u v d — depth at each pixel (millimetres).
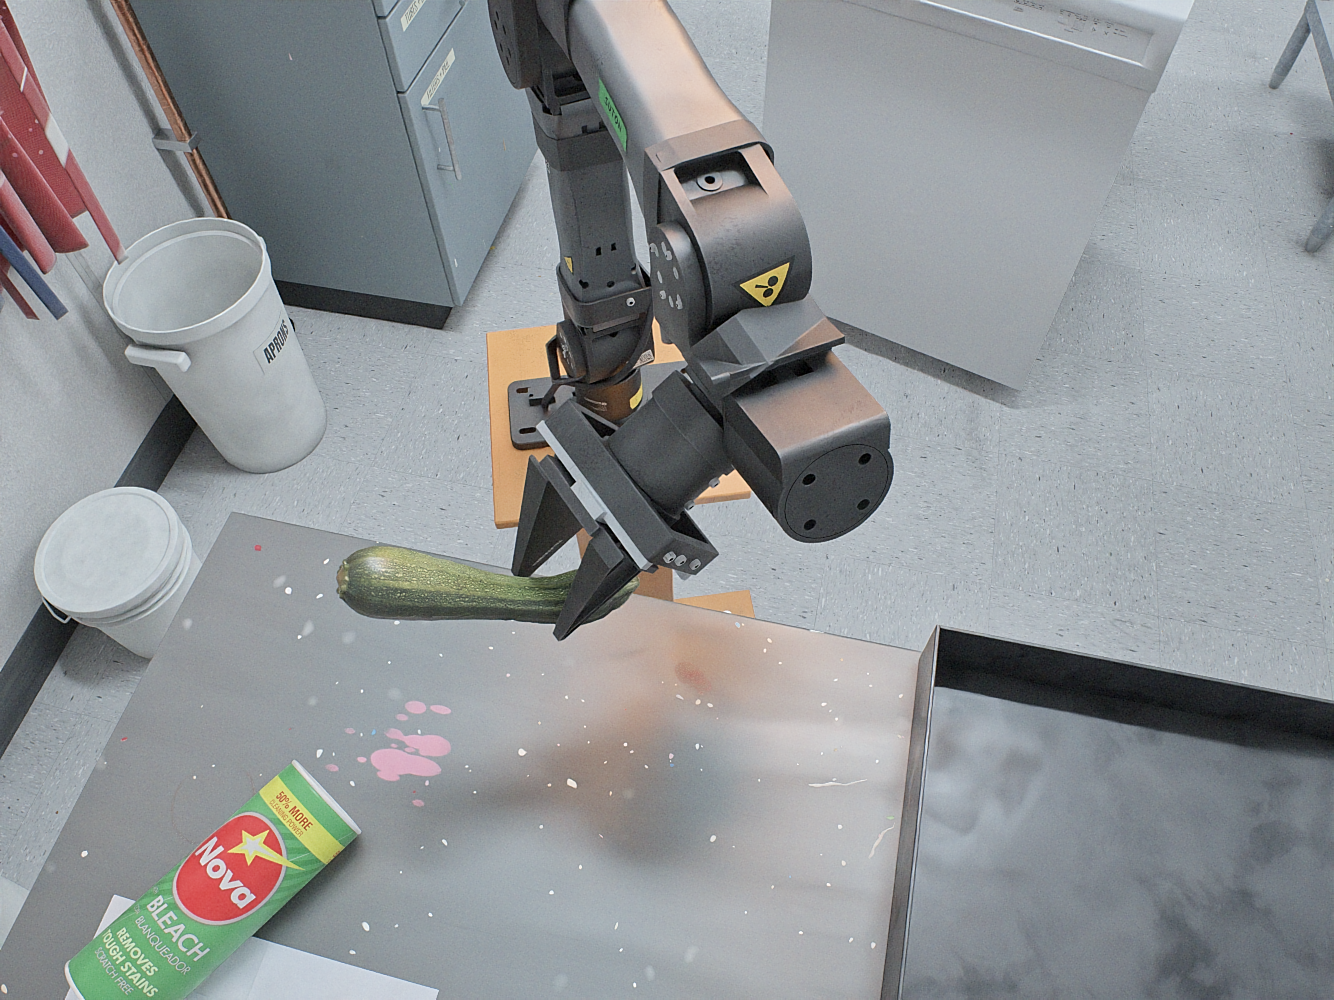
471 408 1992
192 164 1728
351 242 1927
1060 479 1875
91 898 631
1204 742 676
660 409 495
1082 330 2087
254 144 1761
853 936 615
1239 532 1804
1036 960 601
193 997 597
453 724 697
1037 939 608
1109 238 2246
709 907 626
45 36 1417
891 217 1748
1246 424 1943
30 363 1523
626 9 479
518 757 683
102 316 1663
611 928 620
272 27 1535
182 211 1817
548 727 695
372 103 1623
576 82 601
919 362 2042
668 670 718
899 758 679
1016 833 644
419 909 628
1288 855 631
